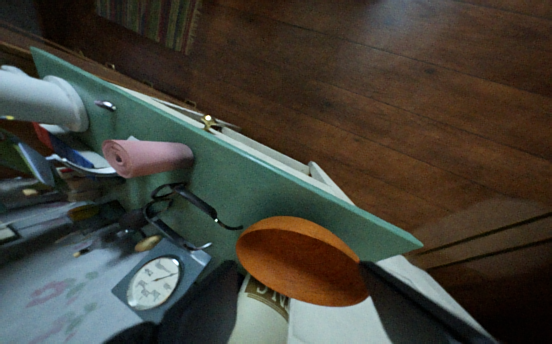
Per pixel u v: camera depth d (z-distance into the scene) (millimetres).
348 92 624
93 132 237
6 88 163
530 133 481
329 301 104
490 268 678
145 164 114
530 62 431
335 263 116
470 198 606
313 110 703
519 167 520
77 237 352
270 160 239
